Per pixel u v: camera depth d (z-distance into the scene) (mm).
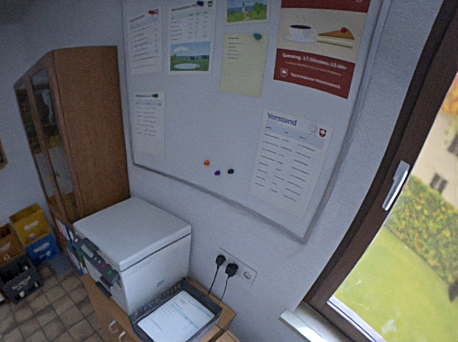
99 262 890
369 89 190
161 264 969
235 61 357
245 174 623
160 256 928
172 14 303
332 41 156
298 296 752
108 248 840
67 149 790
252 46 289
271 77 336
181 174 832
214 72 425
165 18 326
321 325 778
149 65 529
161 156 842
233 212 775
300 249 642
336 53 174
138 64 549
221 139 596
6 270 2035
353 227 518
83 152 849
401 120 206
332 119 312
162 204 1067
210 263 1061
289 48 237
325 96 280
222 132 574
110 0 319
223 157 639
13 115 1299
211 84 466
